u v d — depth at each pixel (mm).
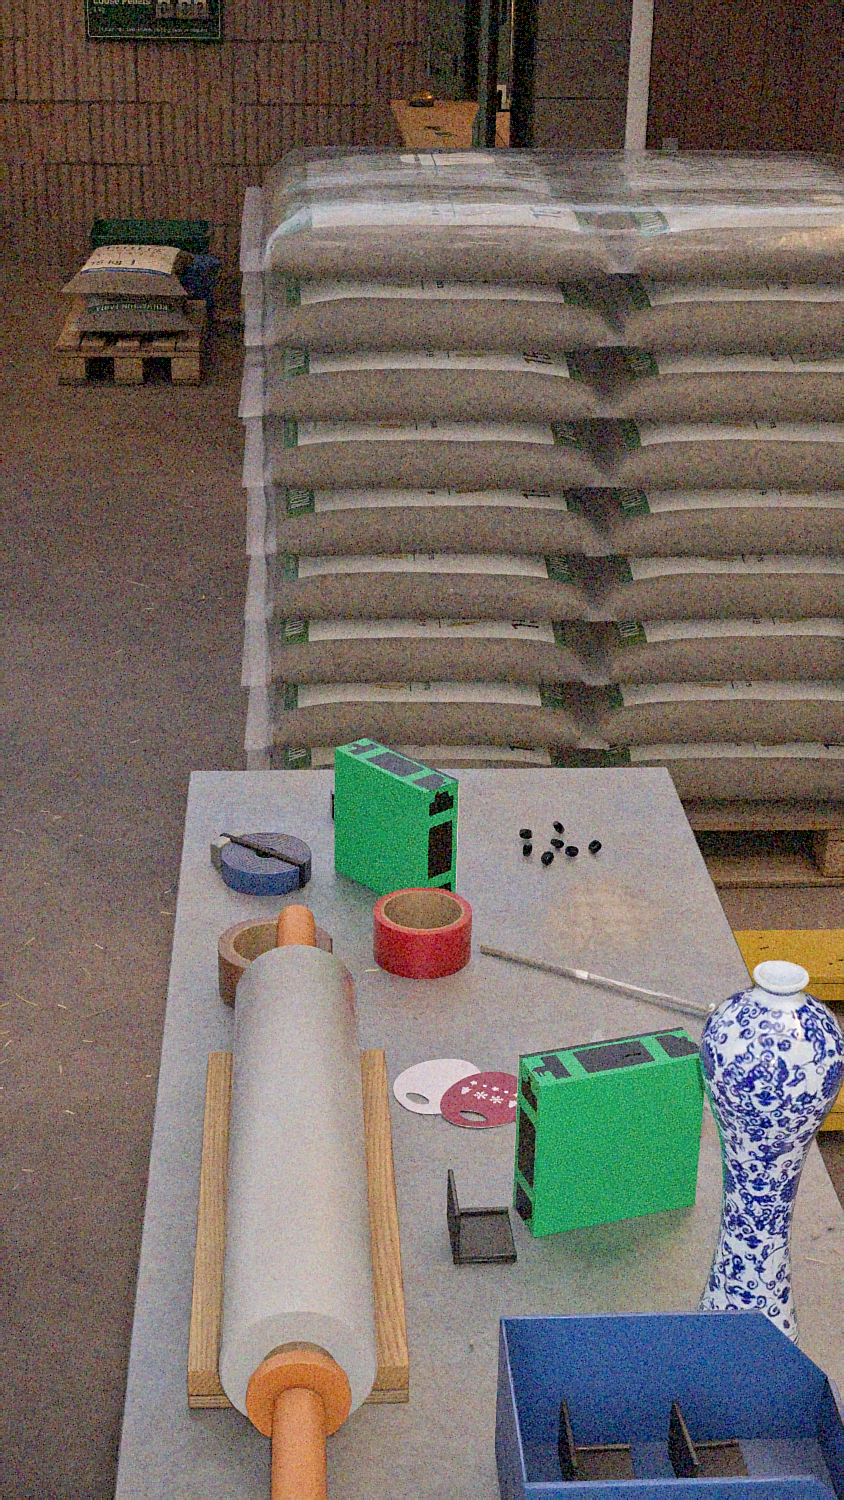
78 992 3546
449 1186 1588
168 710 4676
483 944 2000
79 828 4122
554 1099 1549
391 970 1958
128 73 8616
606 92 5477
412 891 2009
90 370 7497
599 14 5397
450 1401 1429
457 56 7162
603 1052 1585
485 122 5542
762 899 3902
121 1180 3059
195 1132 1716
